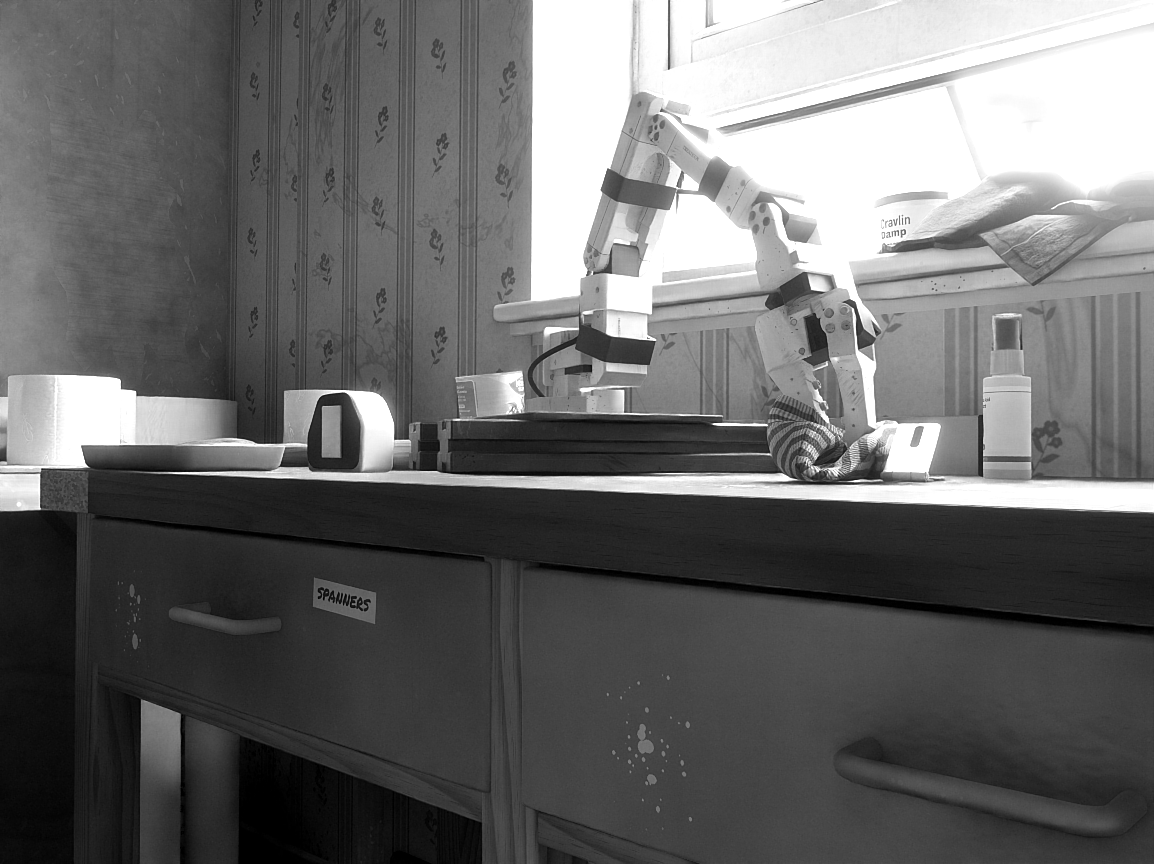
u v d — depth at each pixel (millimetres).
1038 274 842
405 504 607
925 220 939
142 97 1716
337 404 863
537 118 1327
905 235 1085
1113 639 376
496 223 1362
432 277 1447
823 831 453
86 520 977
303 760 1641
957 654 414
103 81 1669
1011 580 373
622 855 535
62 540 1618
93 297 1656
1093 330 868
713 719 492
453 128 1423
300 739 734
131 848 983
